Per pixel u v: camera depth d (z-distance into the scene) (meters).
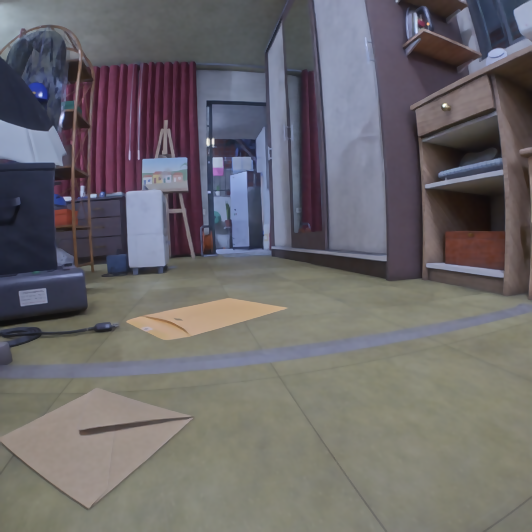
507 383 0.318
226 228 6.181
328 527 0.165
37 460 0.207
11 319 0.655
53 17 2.008
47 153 1.072
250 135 6.139
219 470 0.227
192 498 0.194
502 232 0.877
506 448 0.207
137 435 0.265
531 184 0.695
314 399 0.343
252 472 0.225
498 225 1.236
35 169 0.832
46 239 0.885
